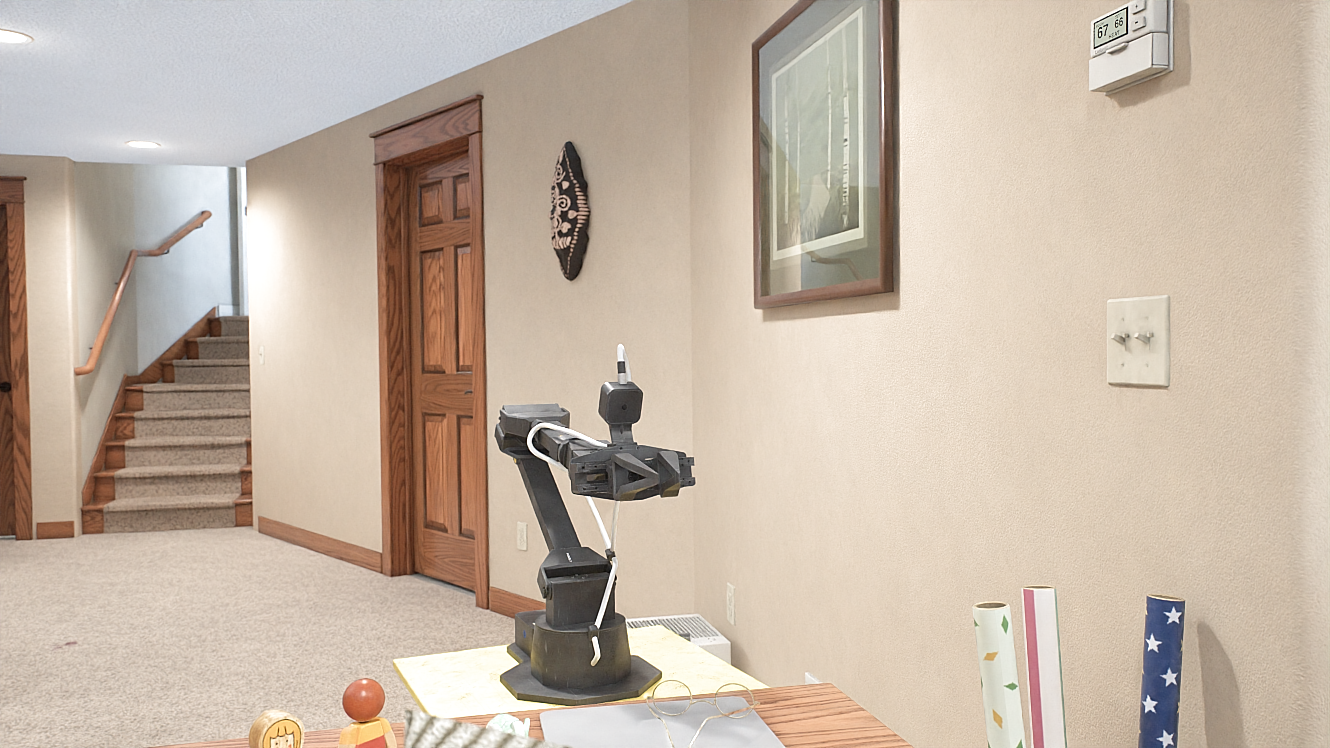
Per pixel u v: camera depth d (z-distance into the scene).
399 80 4.726
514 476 4.350
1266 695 1.175
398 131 5.012
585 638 1.370
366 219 5.345
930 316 1.903
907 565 2.008
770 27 2.606
